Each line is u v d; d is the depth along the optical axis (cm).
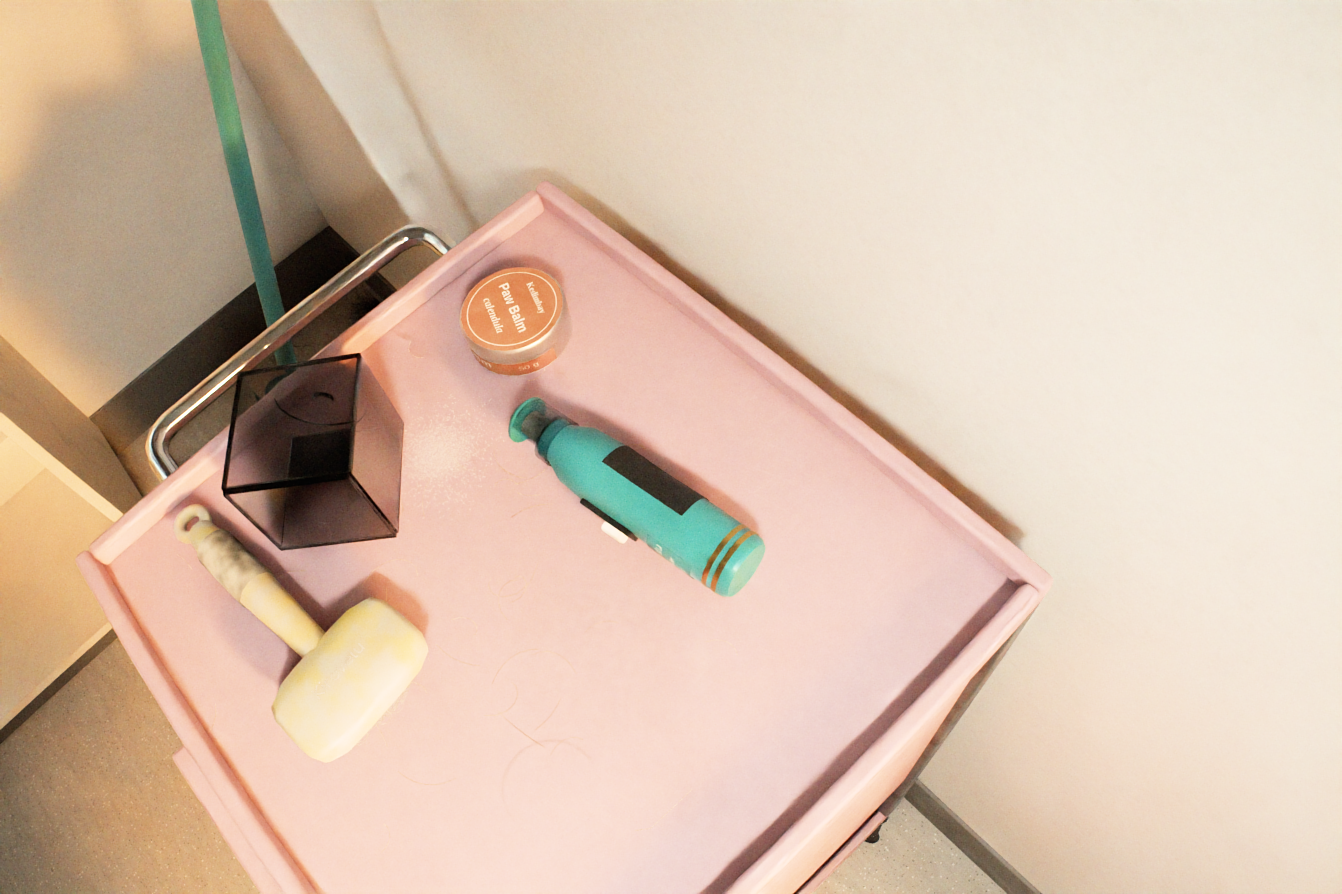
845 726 49.5
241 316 166.6
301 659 54.6
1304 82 25.3
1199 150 30.3
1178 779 62.0
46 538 147.4
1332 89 24.7
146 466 163.3
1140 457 44.1
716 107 52.1
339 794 50.8
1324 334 30.9
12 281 130.2
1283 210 29.0
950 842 121.7
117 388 157.0
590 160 69.0
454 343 63.3
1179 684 54.3
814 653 51.5
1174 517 44.9
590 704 51.6
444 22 71.1
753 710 50.5
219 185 146.8
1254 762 52.7
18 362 132.6
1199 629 49.1
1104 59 30.8
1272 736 49.5
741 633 52.4
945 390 54.1
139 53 122.7
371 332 63.1
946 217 43.8
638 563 54.9
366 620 51.5
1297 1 23.7
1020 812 93.7
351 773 51.3
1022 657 69.5
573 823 48.9
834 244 52.7
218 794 49.6
